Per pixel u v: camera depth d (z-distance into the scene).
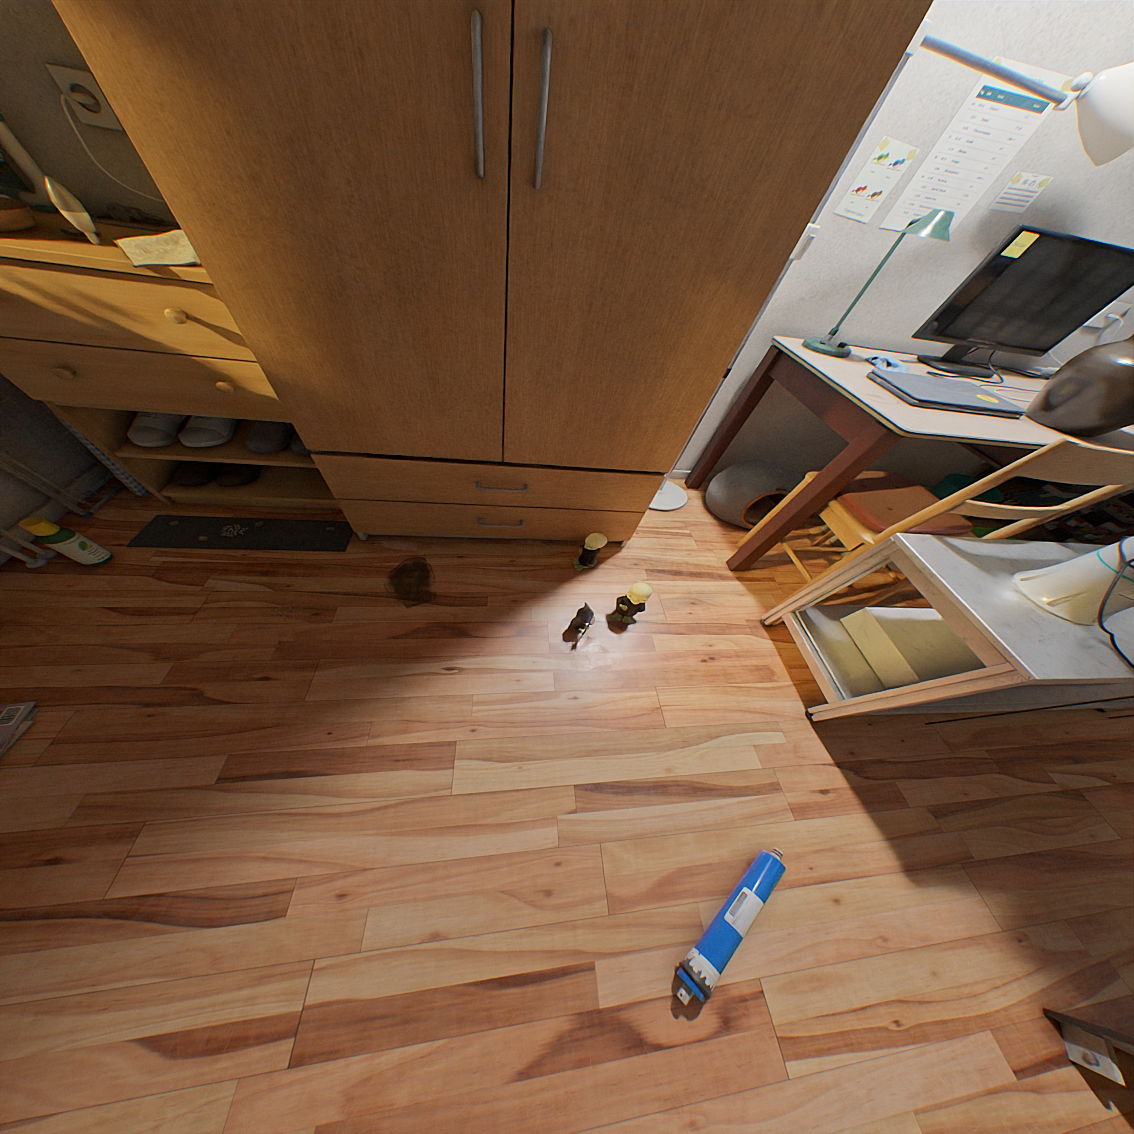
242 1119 0.514
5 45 0.675
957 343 1.151
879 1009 0.672
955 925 0.771
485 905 0.693
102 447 1.027
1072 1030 0.676
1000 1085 0.631
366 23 0.404
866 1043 0.642
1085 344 1.344
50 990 0.563
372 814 0.761
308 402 0.789
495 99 0.455
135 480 1.199
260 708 0.866
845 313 1.100
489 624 1.105
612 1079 0.579
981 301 1.044
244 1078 0.535
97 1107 0.505
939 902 0.794
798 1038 0.635
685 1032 0.622
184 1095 0.520
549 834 0.780
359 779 0.799
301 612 1.046
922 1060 0.638
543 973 0.645
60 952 0.588
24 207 0.707
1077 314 1.096
